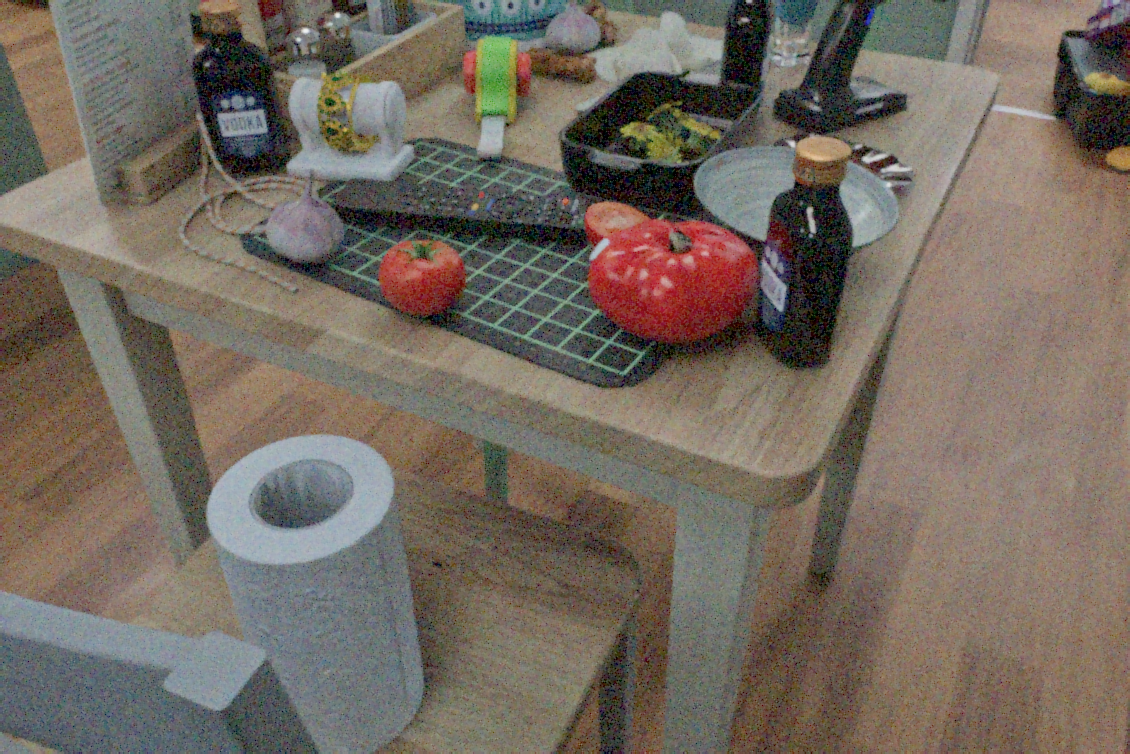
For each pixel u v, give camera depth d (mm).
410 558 900
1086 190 2412
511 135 924
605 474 696
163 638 367
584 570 887
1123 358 1878
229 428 1735
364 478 666
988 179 2465
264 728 361
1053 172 2490
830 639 1372
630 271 617
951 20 2679
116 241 771
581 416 604
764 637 1375
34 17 3476
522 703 780
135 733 393
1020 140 2640
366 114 824
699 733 794
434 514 944
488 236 768
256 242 764
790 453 573
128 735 395
